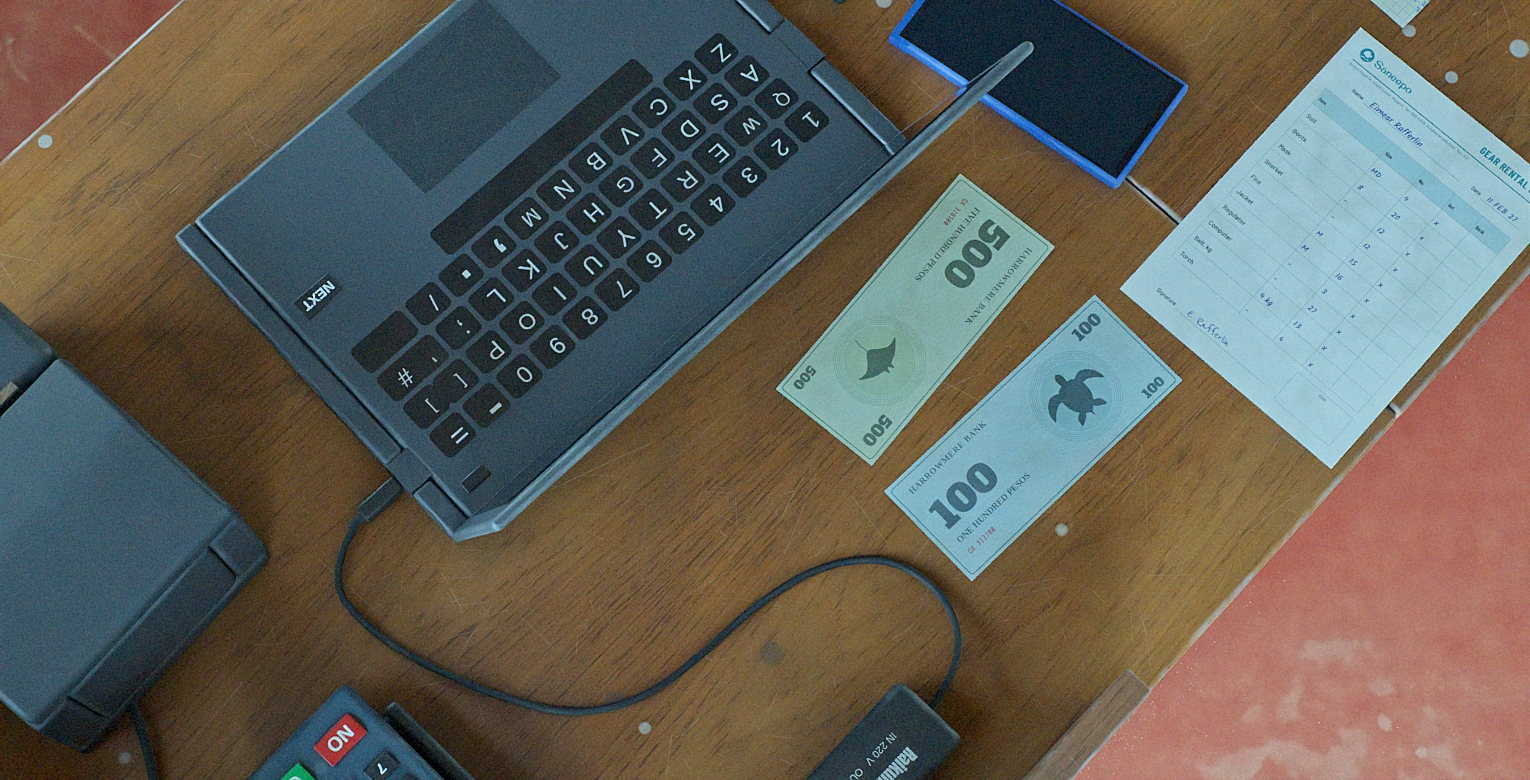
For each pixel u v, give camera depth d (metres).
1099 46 1.347
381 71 1.332
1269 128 1.345
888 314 1.313
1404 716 2.212
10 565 1.144
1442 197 1.335
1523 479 2.274
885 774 1.216
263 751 1.245
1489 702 2.217
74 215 1.323
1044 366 1.306
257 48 1.351
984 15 1.351
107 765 1.242
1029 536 1.281
